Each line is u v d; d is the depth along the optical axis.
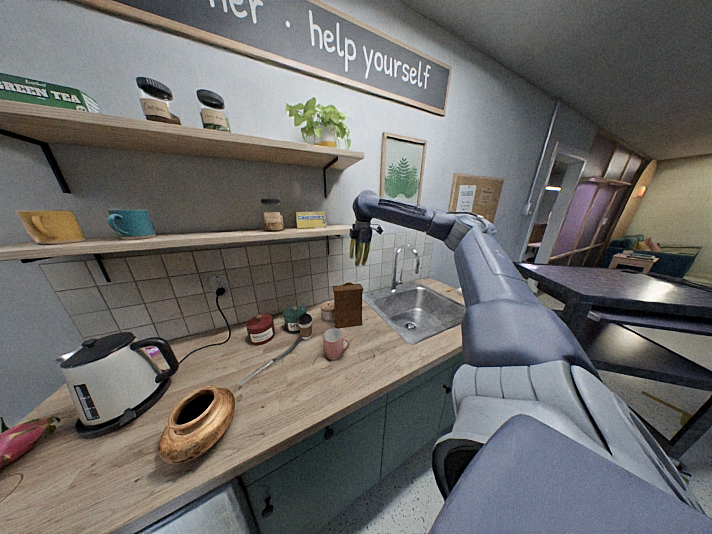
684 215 3.490
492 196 1.477
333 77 0.746
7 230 0.514
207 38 0.566
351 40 0.736
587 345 0.992
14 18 0.433
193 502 0.373
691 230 3.450
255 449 0.408
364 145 0.902
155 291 0.693
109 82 0.518
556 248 4.854
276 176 0.771
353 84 0.787
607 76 1.266
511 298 0.233
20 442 0.387
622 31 0.941
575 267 1.196
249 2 0.583
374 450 0.720
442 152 1.136
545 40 0.986
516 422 0.088
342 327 0.824
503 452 0.077
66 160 0.524
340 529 0.787
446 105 1.030
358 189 0.955
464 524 0.059
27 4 0.435
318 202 0.881
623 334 1.071
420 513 0.825
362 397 0.517
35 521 0.317
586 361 0.165
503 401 0.142
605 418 0.114
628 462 0.100
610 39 0.985
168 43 0.545
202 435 0.377
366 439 0.668
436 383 0.797
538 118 1.481
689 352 1.703
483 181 1.369
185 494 0.348
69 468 0.382
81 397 0.415
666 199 3.628
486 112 1.205
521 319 0.197
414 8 0.818
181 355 0.680
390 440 0.758
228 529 0.428
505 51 1.051
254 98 0.667
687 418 1.177
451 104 1.062
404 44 0.833
